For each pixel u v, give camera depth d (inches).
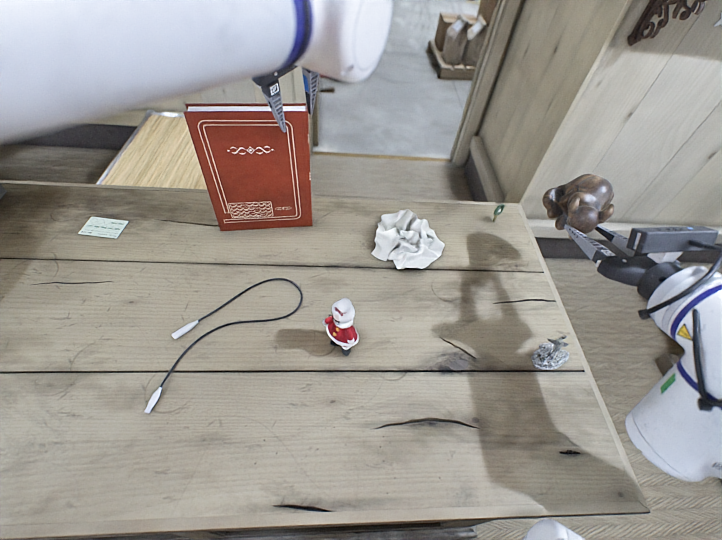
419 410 26.44
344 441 24.73
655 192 73.78
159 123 71.73
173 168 64.09
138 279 31.00
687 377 18.27
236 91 86.94
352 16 12.02
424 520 22.54
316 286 32.21
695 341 17.79
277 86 23.88
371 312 31.10
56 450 22.93
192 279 31.49
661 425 18.95
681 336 18.99
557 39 63.59
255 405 25.62
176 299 30.16
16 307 28.48
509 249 37.14
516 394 27.84
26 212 34.34
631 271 21.71
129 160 64.31
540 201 74.34
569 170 68.66
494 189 83.08
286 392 26.36
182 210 36.30
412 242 36.06
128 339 27.72
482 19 129.65
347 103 121.41
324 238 35.76
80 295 29.60
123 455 23.08
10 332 27.24
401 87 131.58
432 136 113.99
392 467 24.03
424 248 34.83
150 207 36.15
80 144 94.60
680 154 66.96
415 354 29.11
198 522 21.39
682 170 69.80
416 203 40.11
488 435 25.82
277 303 30.80
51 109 6.73
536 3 70.84
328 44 12.51
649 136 63.79
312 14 11.77
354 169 100.45
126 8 7.05
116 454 23.08
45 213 34.47
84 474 22.30
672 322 19.30
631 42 51.54
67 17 6.28
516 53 78.23
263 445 24.13
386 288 32.77
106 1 6.76
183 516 21.48
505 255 36.58
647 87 57.04
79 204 35.54
